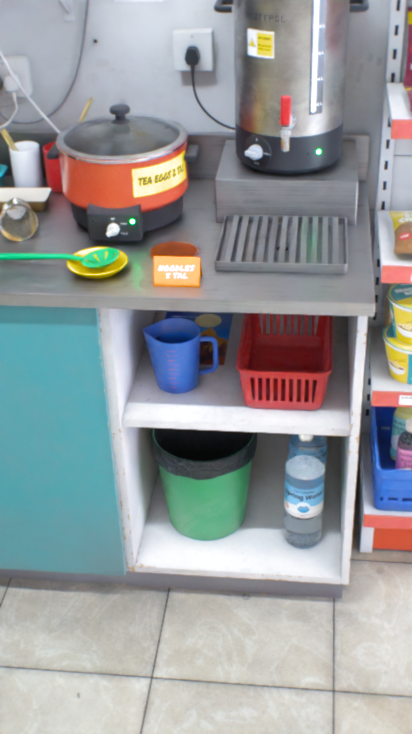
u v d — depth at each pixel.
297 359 2.185
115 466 2.070
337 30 1.853
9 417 2.002
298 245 1.935
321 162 1.979
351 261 1.877
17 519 2.164
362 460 2.486
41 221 2.081
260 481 2.476
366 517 2.306
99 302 1.798
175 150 1.918
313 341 2.228
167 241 1.978
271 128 1.930
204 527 2.262
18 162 2.181
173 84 2.173
